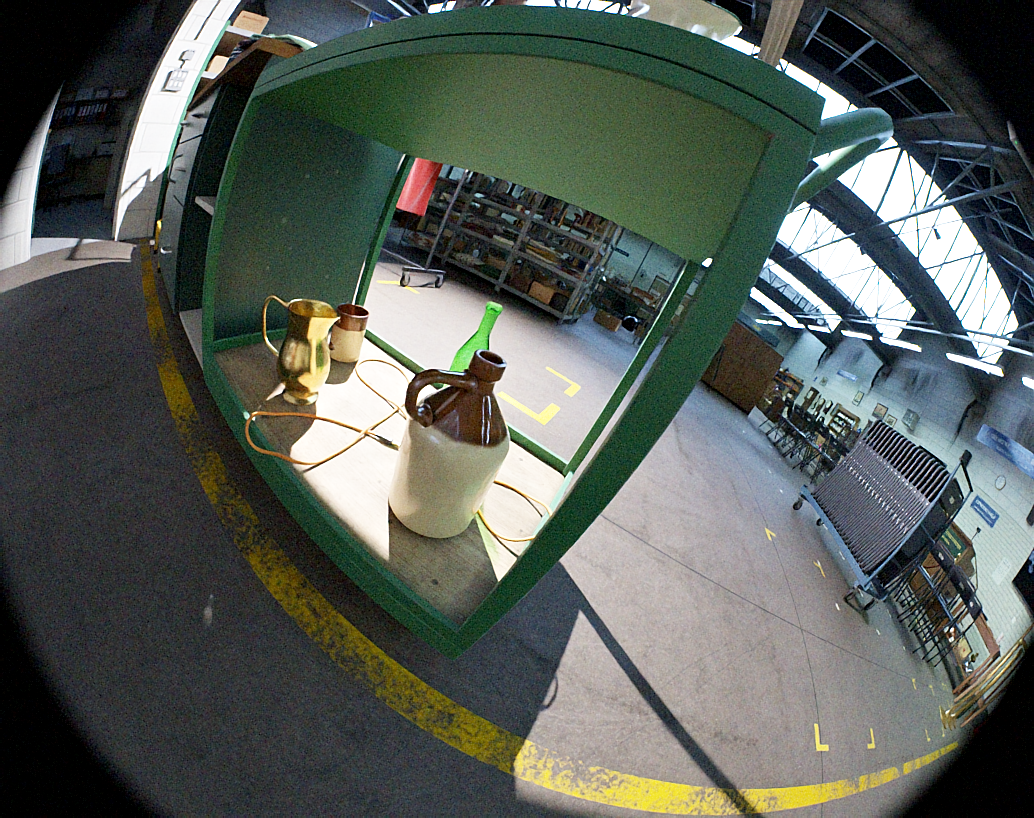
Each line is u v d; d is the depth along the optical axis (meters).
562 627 0.594
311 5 1.760
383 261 2.757
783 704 0.461
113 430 0.324
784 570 1.140
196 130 0.389
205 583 0.306
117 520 0.232
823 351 9.948
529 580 0.241
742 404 5.586
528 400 1.505
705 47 0.088
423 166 2.088
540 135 0.280
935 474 0.764
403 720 0.313
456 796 0.221
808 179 0.220
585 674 0.503
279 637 0.326
